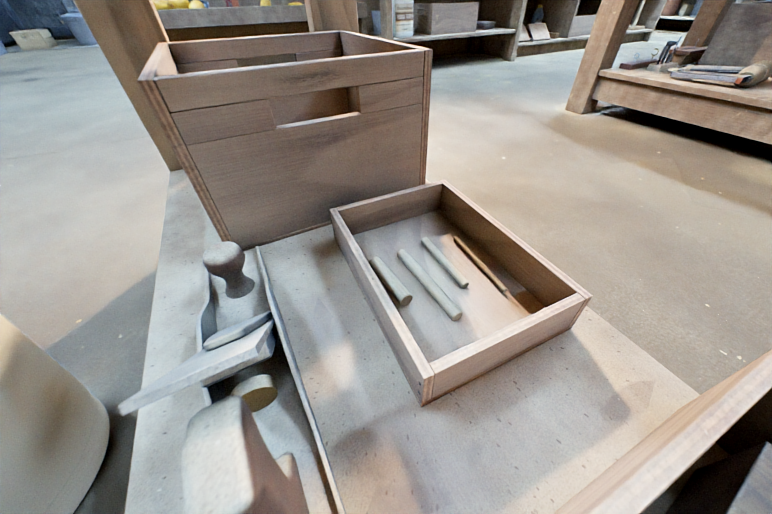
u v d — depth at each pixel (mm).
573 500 178
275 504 129
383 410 237
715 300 524
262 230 382
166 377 142
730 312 505
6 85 1951
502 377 255
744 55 1078
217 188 327
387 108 368
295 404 236
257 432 138
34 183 903
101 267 616
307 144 347
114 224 733
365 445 219
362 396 245
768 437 183
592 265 596
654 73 1128
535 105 1415
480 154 1006
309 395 247
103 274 601
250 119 304
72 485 305
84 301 548
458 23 1985
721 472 170
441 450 216
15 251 660
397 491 198
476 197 799
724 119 940
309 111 594
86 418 331
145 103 495
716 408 141
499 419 231
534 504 192
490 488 199
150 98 259
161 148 541
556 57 2379
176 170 572
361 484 202
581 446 216
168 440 224
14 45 3618
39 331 500
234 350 145
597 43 1160
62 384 314
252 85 289
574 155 987
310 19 544
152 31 452
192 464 110
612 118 1257
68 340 486
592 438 220
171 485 203
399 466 209
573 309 257
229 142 307
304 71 303
